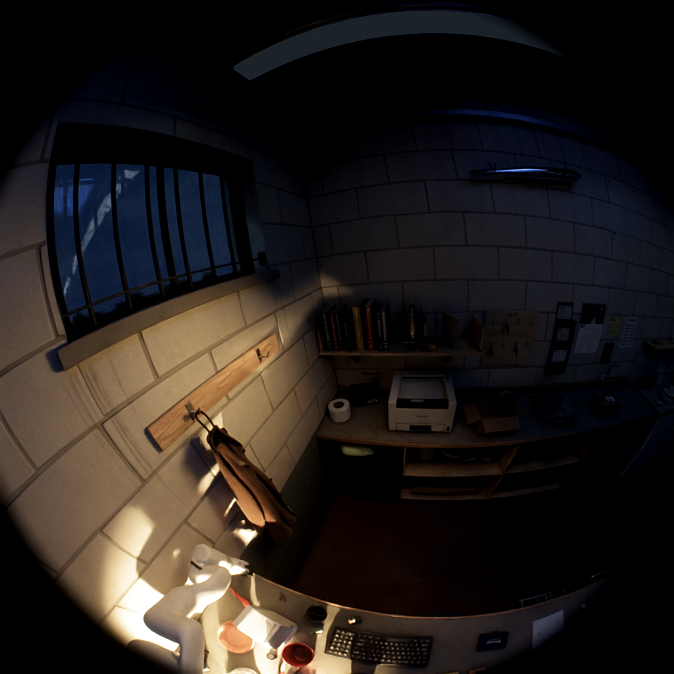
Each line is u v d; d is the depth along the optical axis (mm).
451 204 1137
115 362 391
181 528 461
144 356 478
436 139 967
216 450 558
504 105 648
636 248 572
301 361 1355
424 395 1379
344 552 1249
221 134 609
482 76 545
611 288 829
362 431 1453
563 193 775
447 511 1414
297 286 1312
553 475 1092
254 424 923
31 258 150
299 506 1224
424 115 880
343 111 1035
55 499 139
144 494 389
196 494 567
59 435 211
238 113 651
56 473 171
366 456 1432
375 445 1364
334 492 1840
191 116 443
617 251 698
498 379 1466
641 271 603
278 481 1045
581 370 1150
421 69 642
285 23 301
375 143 1101
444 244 1260
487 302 1302
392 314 1562
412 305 1255
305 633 319
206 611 342
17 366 134
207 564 382
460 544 1086
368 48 519
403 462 1384
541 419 1091
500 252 1144
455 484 1501
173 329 574
